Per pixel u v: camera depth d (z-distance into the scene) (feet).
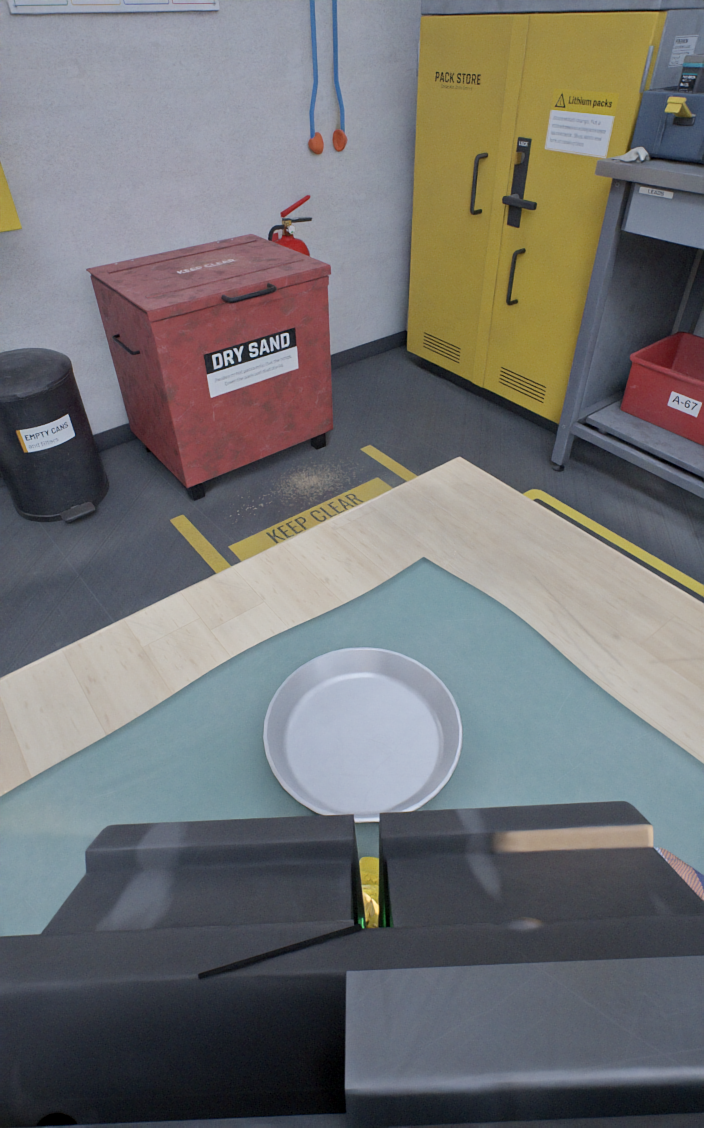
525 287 6.586
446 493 1.783
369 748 1.128
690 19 4.909
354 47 6.713
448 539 1.629
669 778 1.104
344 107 6.980
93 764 1.145
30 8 4.956
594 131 5.375
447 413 7.791
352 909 0.183
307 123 6.816
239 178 6.667
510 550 1.592
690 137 4.637
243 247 6.447
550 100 5.575
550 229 6.083
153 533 6.096
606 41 5.022
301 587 1.504
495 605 1.433
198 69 5.919
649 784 1.097
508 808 0.205
